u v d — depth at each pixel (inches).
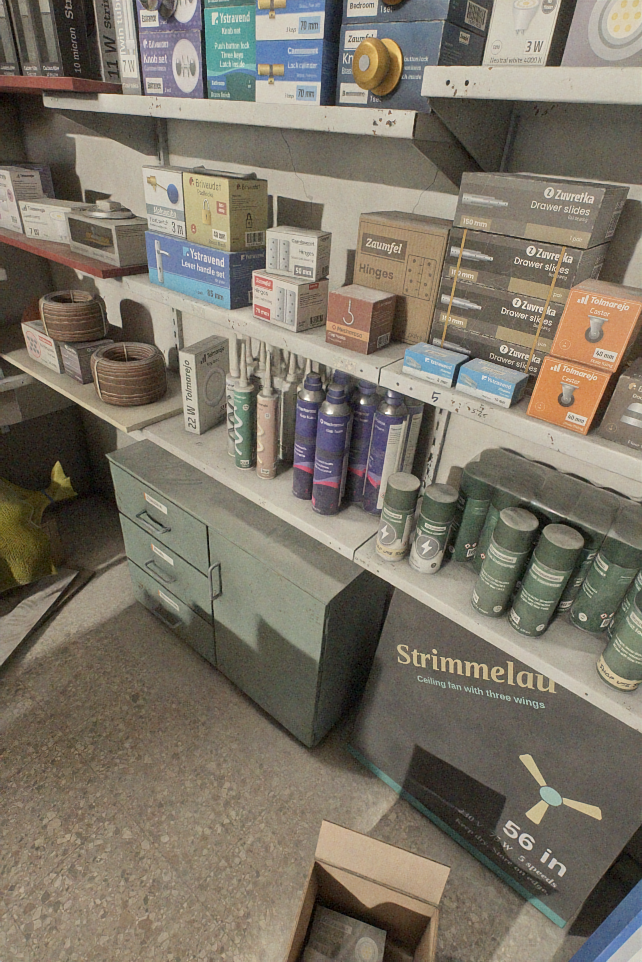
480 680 47.63
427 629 49.85
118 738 61.91
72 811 55.10
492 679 46.80
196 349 52.06
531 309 29.36
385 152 39.55
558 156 32.70
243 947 46.99
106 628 75.03
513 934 49.21
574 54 21.92
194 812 55.89
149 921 48.03
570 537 32.27
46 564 73.24
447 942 48.36
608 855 44.21
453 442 45.91
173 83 37.57
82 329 60.32
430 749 53.64
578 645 35.73
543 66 22.43
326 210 44.78
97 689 66.98
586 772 43.48
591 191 25.58
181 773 59.13
